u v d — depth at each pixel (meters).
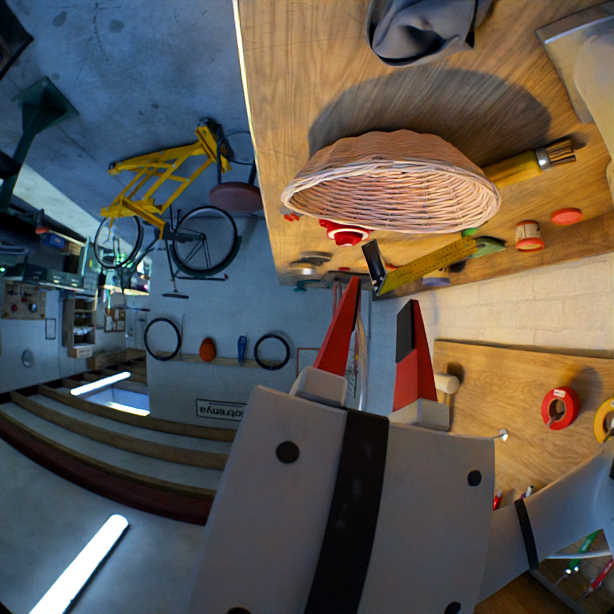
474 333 0.689
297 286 1.380
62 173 1.361
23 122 0.558
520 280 0.507
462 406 0.672
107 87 0.742
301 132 0.243
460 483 0.061
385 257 0.776
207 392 2.632
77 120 0.881
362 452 0.062
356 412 0.070
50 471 1.067
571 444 0.269
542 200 0.283
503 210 0.353
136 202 1.332
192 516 1.254
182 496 1.317
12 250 0.760
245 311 2.737
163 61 0.707
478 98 0.151
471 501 0.057
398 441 0.067
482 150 0.222
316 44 0.128
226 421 2.626
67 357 3.124
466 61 0.116
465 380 0.681
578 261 0.326
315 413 0.068
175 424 2.532
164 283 2.671
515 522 0.091
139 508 1.165
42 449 1.133
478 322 0.674
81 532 0.698
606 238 0.239
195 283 2.706
